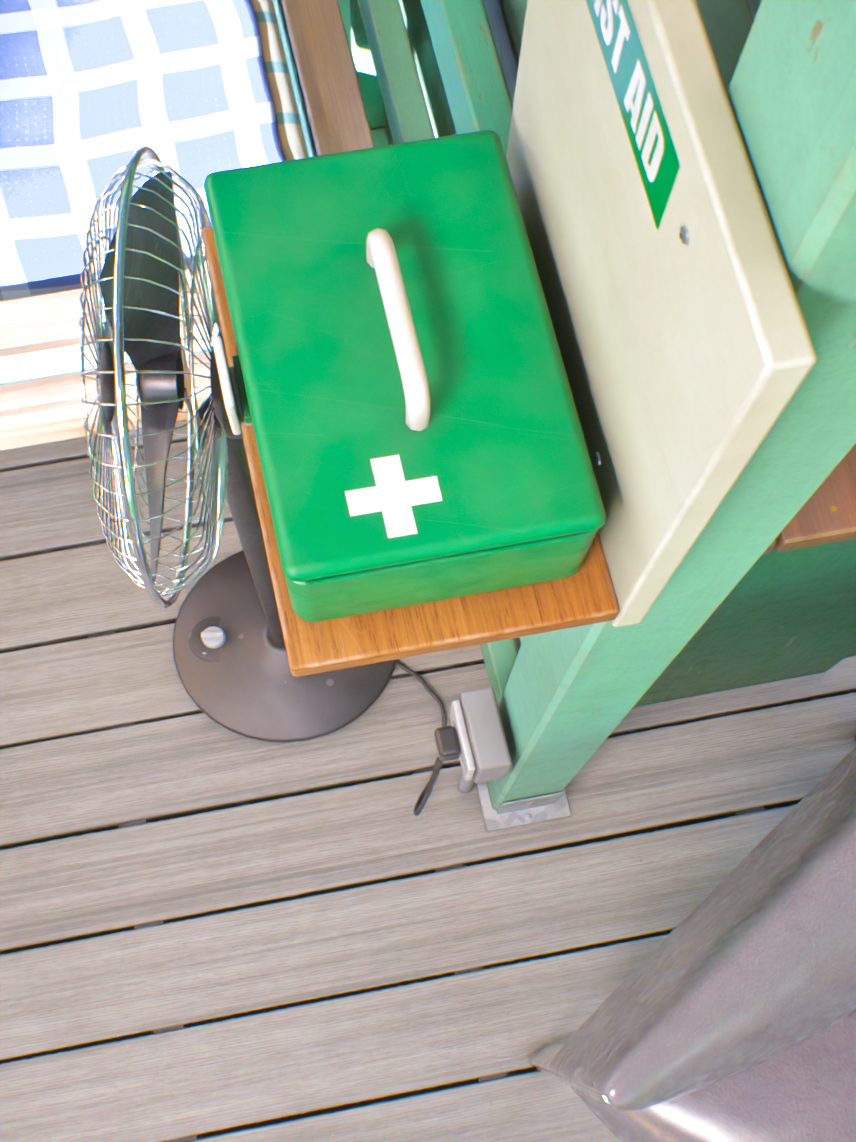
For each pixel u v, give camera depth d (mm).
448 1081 1954
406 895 2029
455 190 803
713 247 542
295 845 2048
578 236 749
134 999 1981
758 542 880
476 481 749
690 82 547
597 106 661
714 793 2079
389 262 745
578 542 767
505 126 1248
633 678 1246
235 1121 1934
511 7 1309
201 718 2103
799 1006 1335
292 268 786
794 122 494
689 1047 1291
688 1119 1520
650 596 810
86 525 2192
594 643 1075
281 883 2032
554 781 1850
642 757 2094
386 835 2055
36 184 1902
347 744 2094
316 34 1684
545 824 2062
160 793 2068
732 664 1925
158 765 2081
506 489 748
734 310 533
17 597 2156
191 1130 1930
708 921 1498
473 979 1995
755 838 2061
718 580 956
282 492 746
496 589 829
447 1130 1935
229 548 2184
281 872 2037
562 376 769
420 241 792
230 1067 1955
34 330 1693
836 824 1388
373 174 805
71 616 2148
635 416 709
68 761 2081
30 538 2184
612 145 649
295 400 762
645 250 632
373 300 781
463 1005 1984
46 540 2184
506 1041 1971
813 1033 1405
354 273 786
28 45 1969
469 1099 1947
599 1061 1354
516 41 1318
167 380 1209
